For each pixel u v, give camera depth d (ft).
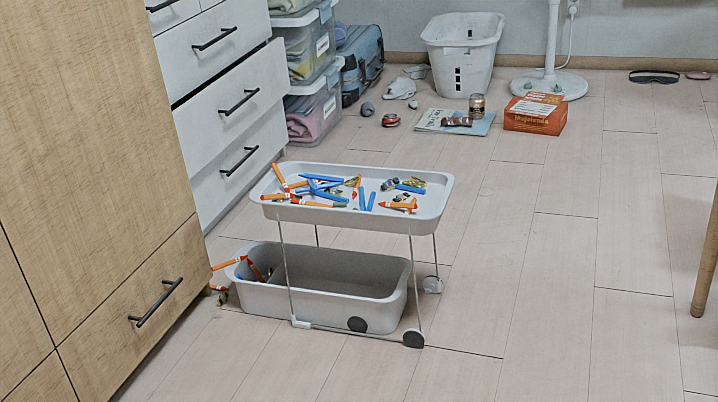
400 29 10.335
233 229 6.600
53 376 3.939
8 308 3.574
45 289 3.812
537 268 5.619
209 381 4.788
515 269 5.633
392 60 10.618
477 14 9.622
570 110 8.425
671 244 5.752
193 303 5.607
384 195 4.789
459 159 7.504
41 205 3.723
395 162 7.577
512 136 7.908
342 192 4.853
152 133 4.612
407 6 10.106
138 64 4.399
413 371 4.700
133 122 4.408
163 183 4.790
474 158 7.494
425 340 4.968
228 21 6.322
